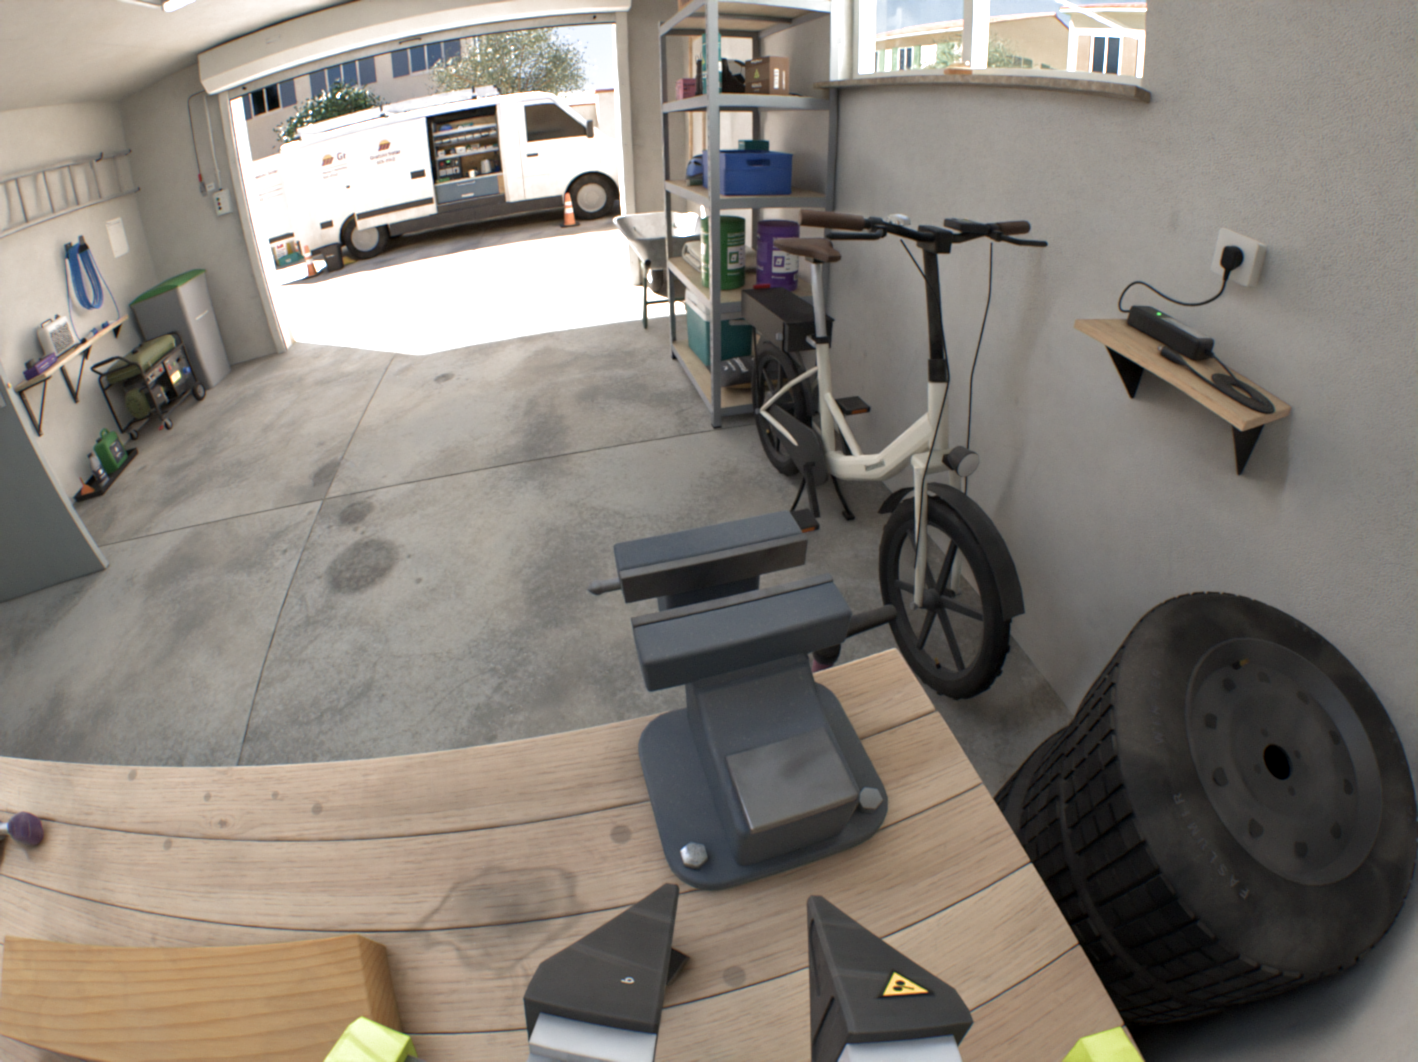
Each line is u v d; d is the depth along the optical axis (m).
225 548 1.823
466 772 0.349
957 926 0.252
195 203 2.867
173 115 2.405
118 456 2.375
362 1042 0.060
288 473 2.279
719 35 1.739
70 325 2.049
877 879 0.286
